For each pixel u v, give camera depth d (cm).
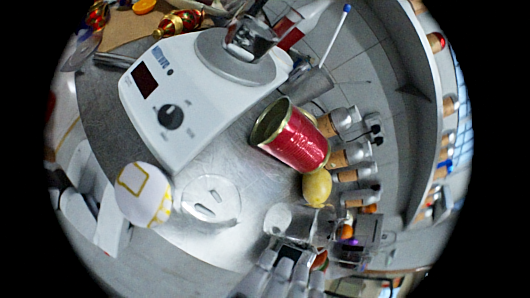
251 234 16.1
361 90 35.2
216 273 66.8
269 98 27.2
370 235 30.2
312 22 20.4
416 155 28.4
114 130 9.0
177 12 11.2
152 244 50.4
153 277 33.9
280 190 21.7
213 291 54.7
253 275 5.9
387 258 50.9
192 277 54.0
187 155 11.1
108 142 8.2
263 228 17.5
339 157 25.1
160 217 7.3
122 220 27.8
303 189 22.8
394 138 35.2
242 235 15.3
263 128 22.8
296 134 15.6
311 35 32.1
